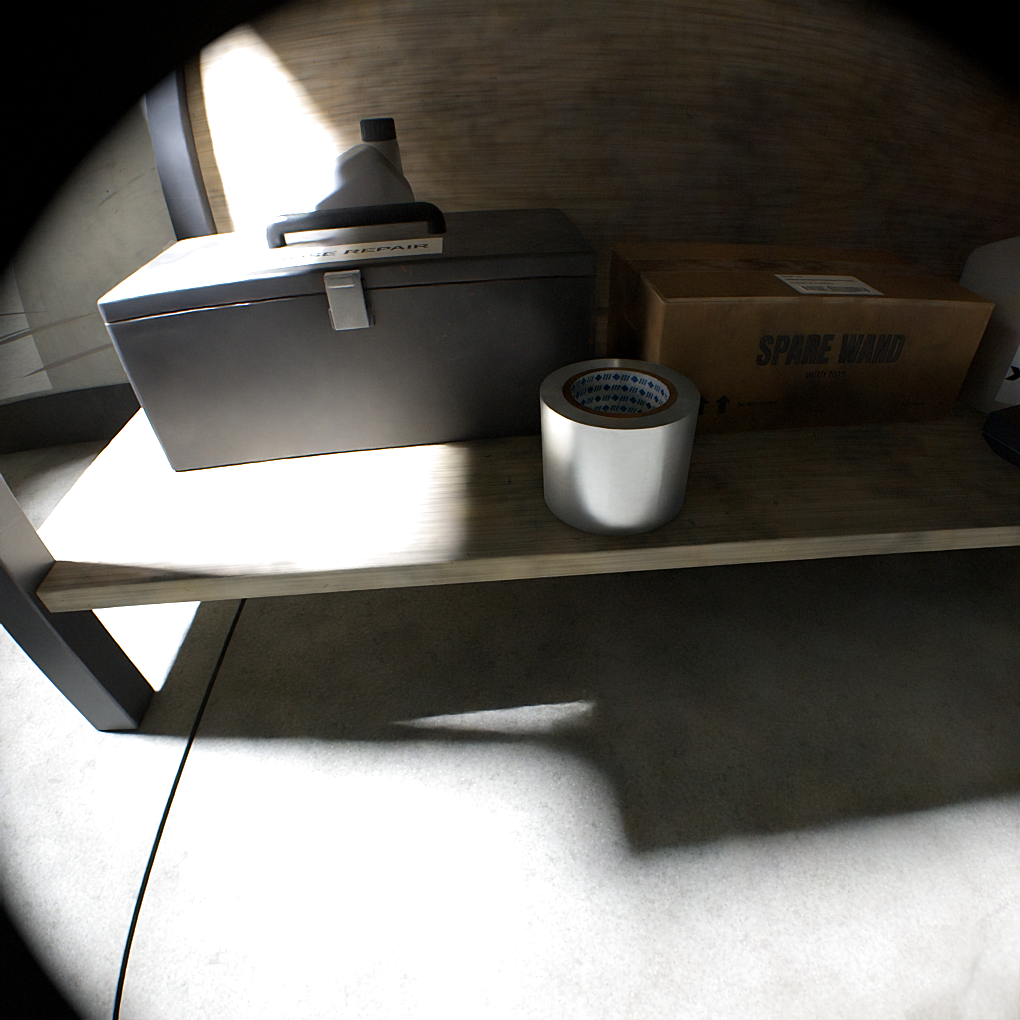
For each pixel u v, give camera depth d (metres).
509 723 0.552
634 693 0.580
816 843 0.472
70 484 0.839
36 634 0.426
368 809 0.486
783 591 0.691
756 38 0.634
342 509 0.488
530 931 0.421
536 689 0.581
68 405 0.883
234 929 0.408
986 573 0.723
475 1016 0.377
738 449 0.571
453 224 0.547
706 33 0.627
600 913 0.431
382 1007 0.378
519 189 0.741
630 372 0.473
